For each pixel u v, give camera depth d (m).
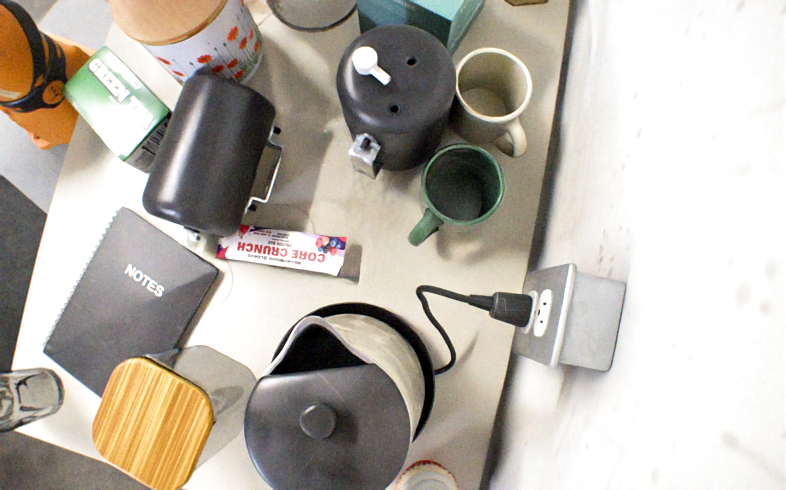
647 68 0.354
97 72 0.526
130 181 0.578
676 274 0.262
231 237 0.558
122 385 0.397
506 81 0.548
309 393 0.335
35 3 1.402
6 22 0.516
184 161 0.468
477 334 0.559
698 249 0.244
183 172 0.467
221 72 0.528
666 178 0.296
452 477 0.504
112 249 0.556
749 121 0.215
